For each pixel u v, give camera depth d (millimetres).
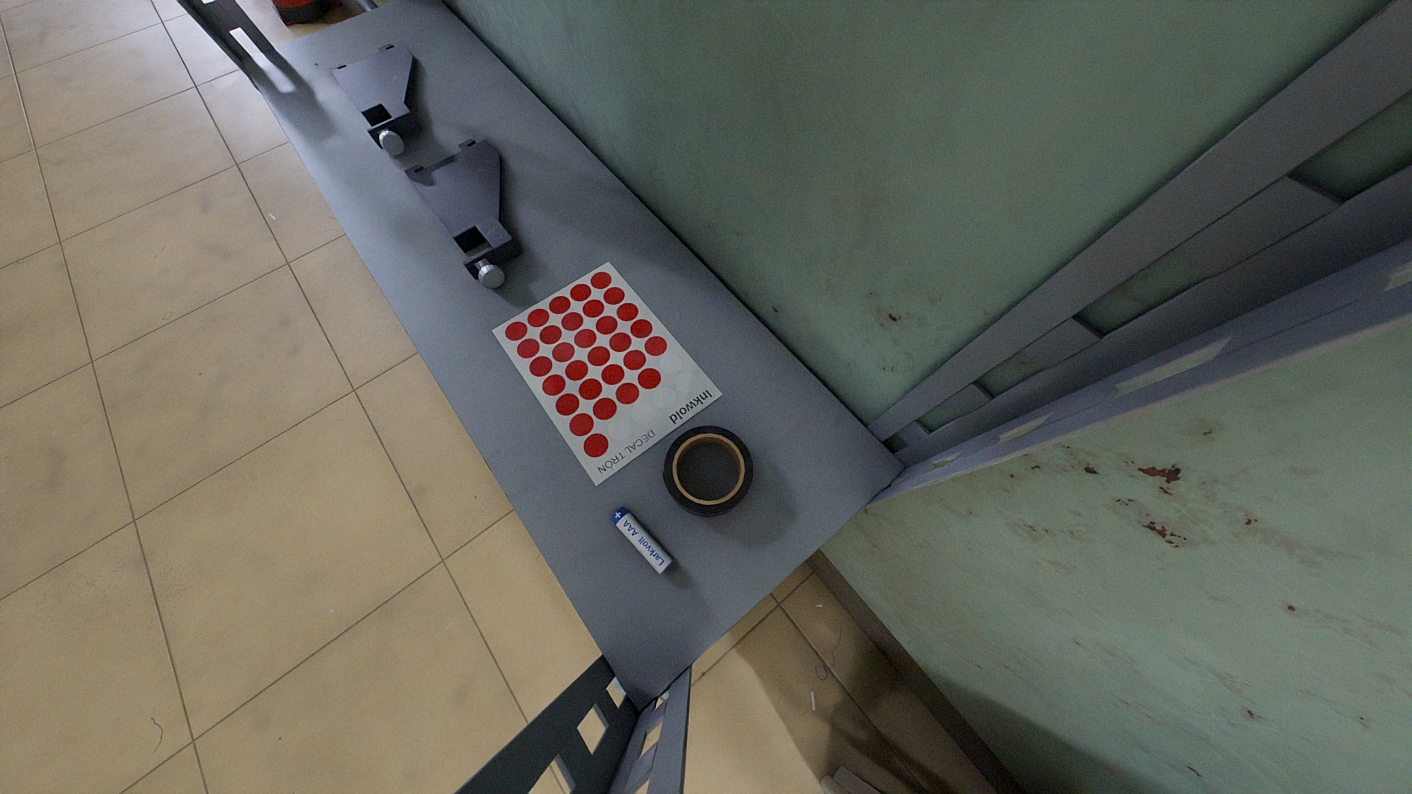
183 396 802
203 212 978
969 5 106
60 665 636
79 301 887
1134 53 89
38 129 1093
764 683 617
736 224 252
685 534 239
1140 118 94
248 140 1069
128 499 729
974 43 110
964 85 117
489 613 656
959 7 108
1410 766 129
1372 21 66
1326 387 96
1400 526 99
